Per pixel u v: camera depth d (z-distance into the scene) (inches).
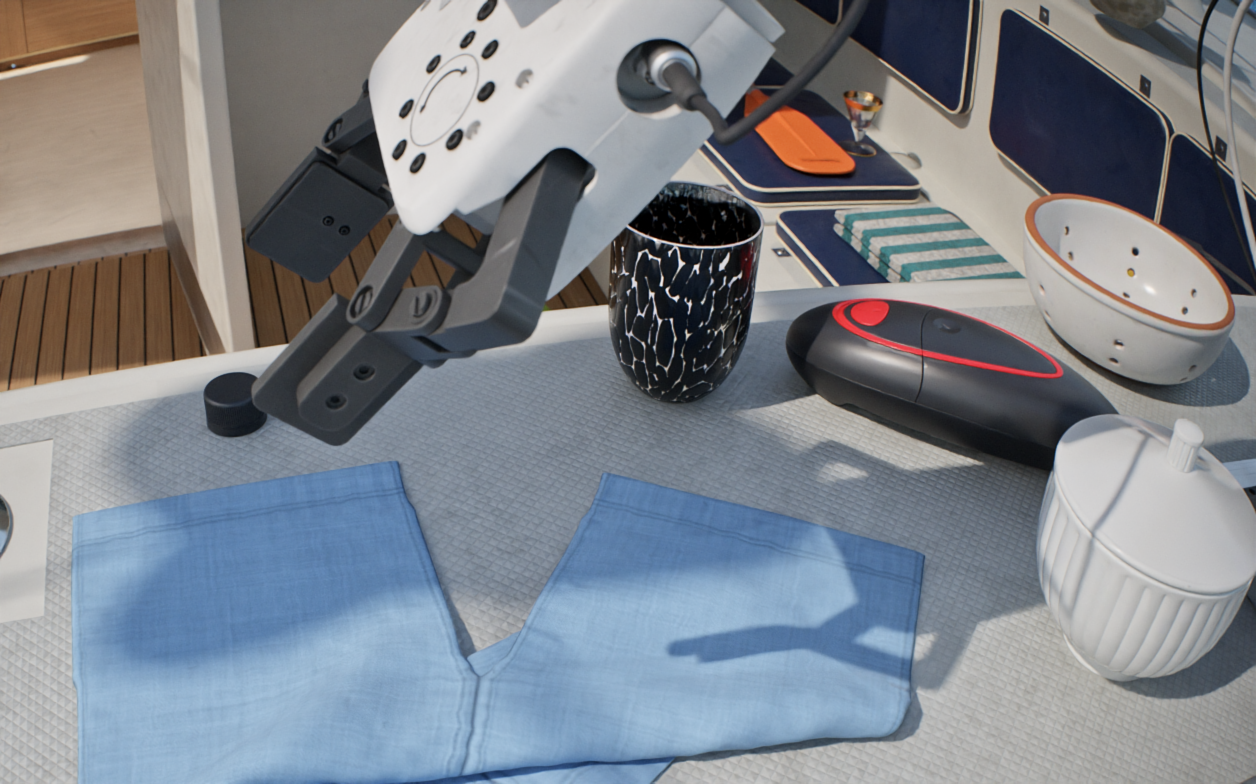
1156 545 15.99
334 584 20.65
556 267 11.95
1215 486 16.50
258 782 16.47
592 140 10.90
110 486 22.84
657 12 10.11
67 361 93.68
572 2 10.44
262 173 105.66
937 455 23.15
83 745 18.27
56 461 23.46
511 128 10.77
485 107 10.97
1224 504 16.32
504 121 10.78
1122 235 27.09
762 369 25.23
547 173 11.04
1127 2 47.79
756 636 19.37
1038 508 21.99
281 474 22.94
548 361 25.45
